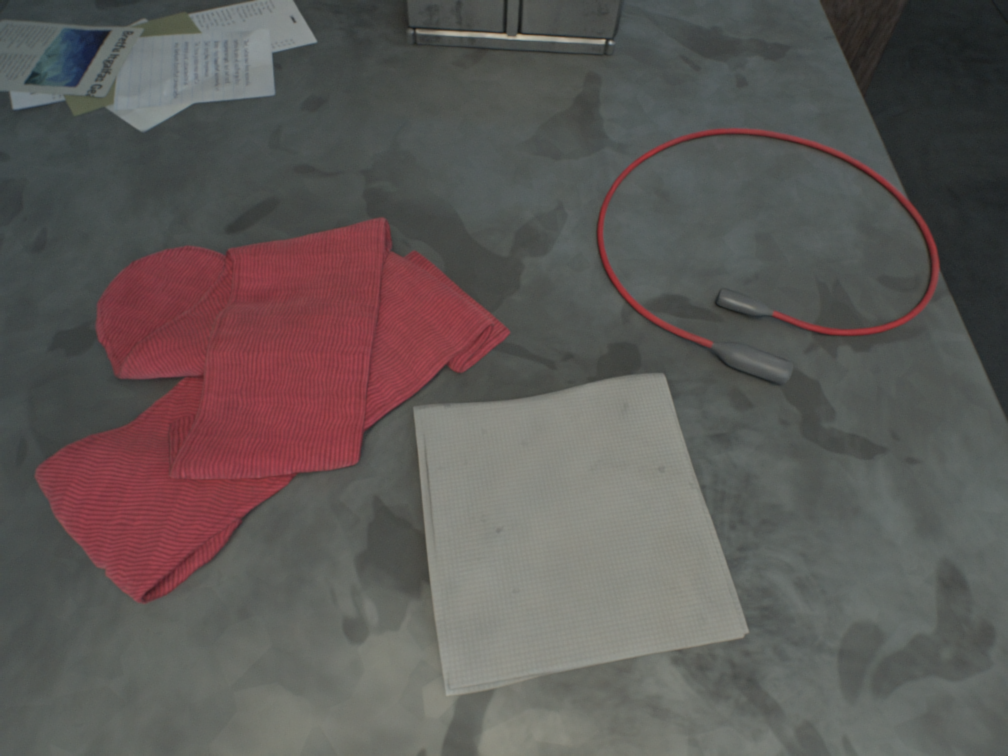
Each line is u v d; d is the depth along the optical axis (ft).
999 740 0.877
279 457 0.976
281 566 0.938
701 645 0.917
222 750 0.816
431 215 1.319
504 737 0.843
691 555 0.954
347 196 1.332
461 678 0.852
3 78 1.452
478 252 1.274
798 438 1.101
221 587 0.918
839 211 1.399
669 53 1.667
